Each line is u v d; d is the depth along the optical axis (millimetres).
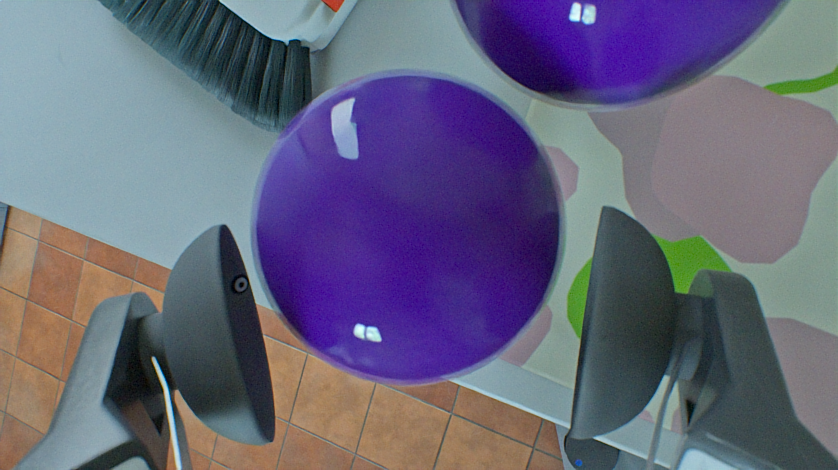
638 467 694
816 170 147
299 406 1044
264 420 95
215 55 189
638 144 161
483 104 78
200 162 216
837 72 145
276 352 1057
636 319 68
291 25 176
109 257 1187
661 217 160
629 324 68
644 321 69
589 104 86
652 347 70
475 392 927
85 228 237
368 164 70
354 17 192
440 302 71
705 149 156
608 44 71
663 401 69
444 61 181
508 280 74
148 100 223
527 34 75
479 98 79
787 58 148
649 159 161
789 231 150
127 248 230
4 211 1264
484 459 926
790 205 149
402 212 68
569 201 168
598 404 70
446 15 181
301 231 73
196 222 218
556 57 76
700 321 76
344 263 70
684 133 157
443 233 69
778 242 151
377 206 69
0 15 250
